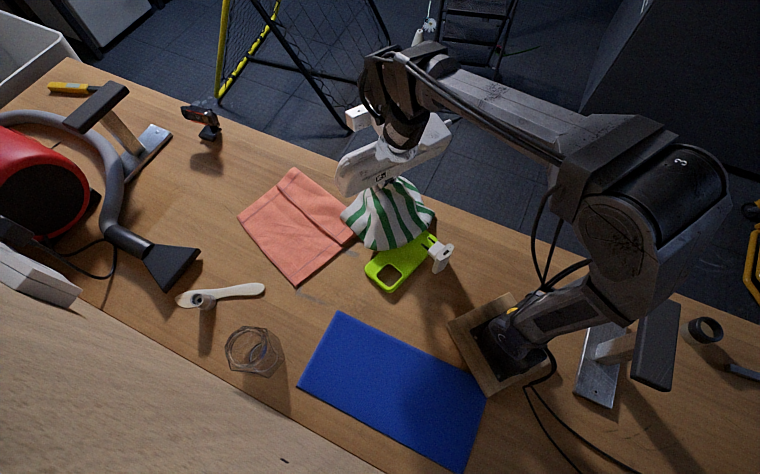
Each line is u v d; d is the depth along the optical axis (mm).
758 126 1623
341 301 673
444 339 639
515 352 485
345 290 682
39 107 907
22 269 427
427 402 592
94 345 357
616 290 276
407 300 672
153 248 694
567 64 2258
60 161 657
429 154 598
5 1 2248
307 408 593
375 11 2183
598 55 2121
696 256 268
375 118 510
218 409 370
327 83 2215
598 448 562
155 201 777
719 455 555
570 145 262
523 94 317
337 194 778
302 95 2173
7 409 151
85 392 218
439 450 561
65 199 688
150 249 695
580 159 241
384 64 406
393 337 638
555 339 636
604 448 562
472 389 599
